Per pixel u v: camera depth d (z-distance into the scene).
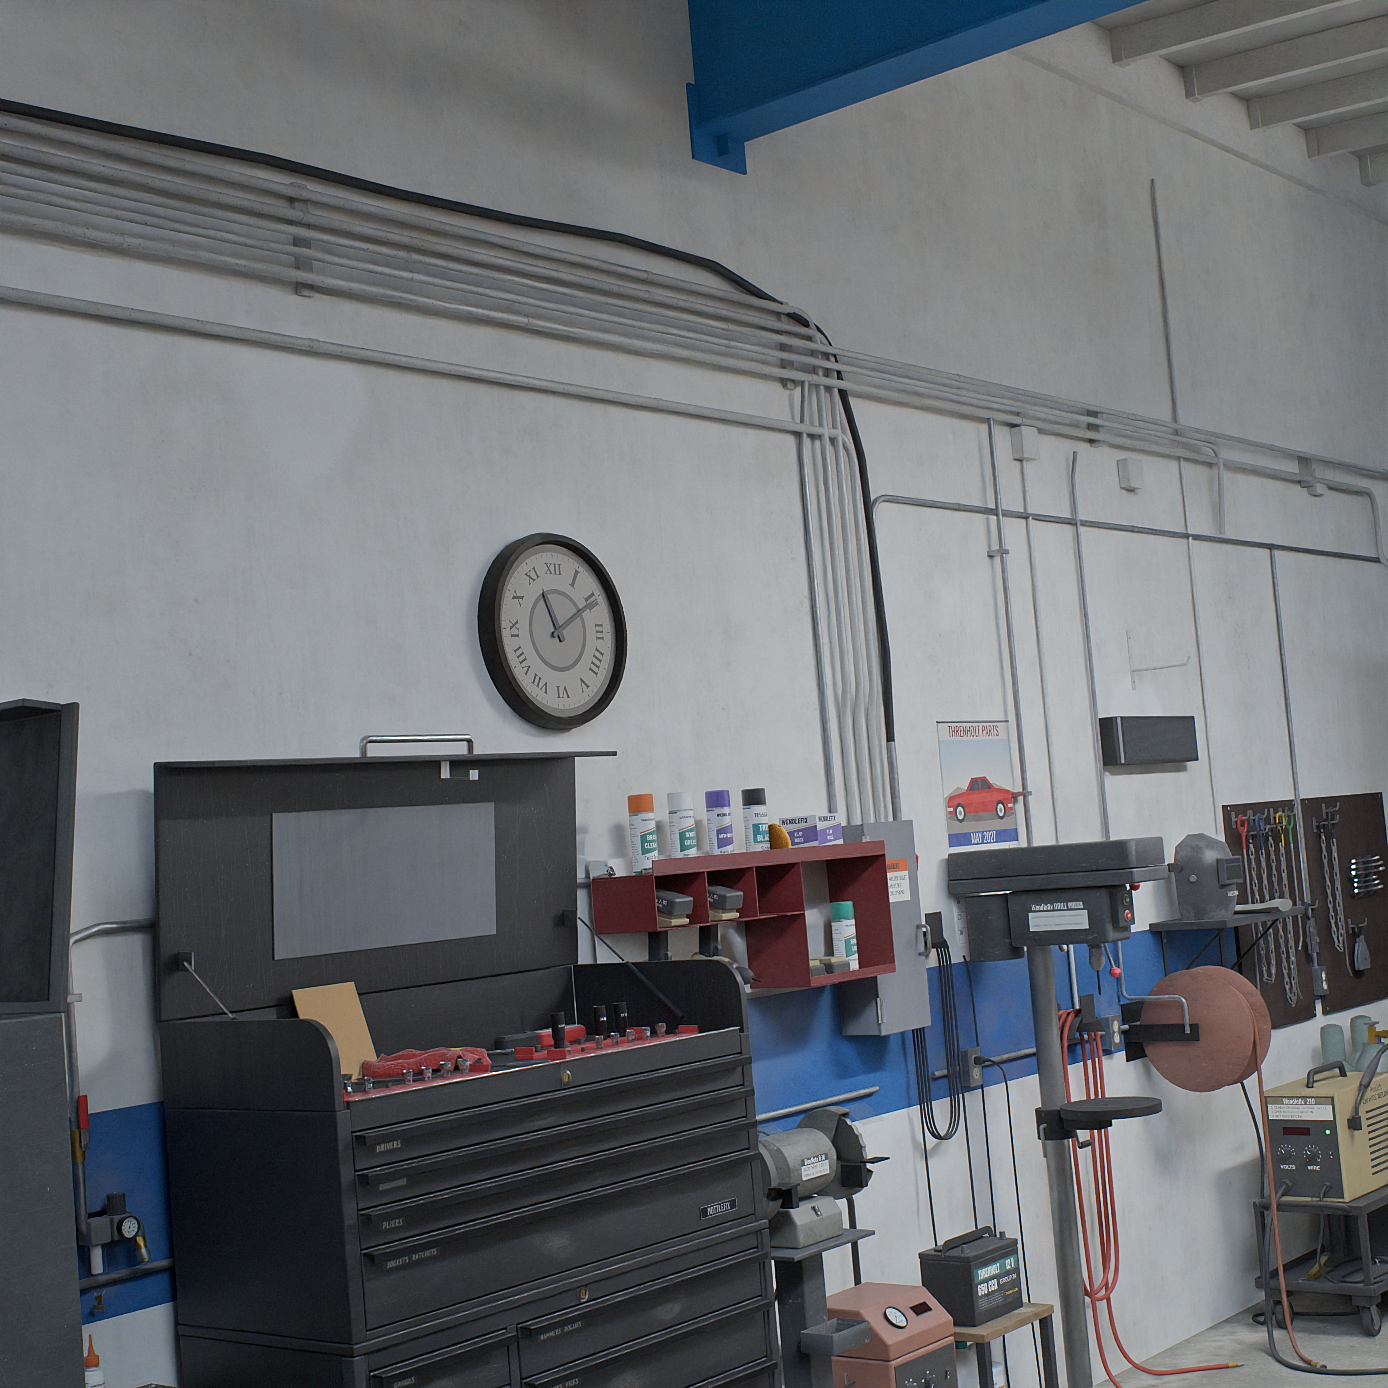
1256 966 8.099
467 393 5.200
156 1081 4.292
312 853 4.556
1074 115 7.825
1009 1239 6.122
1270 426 8.882
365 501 4.902
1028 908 6.428
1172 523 8.082
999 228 7.306
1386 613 9.650
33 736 3.156
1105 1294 6.918
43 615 4.206
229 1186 4.108
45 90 4.344
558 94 5.586
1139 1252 7.286
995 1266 6.030
